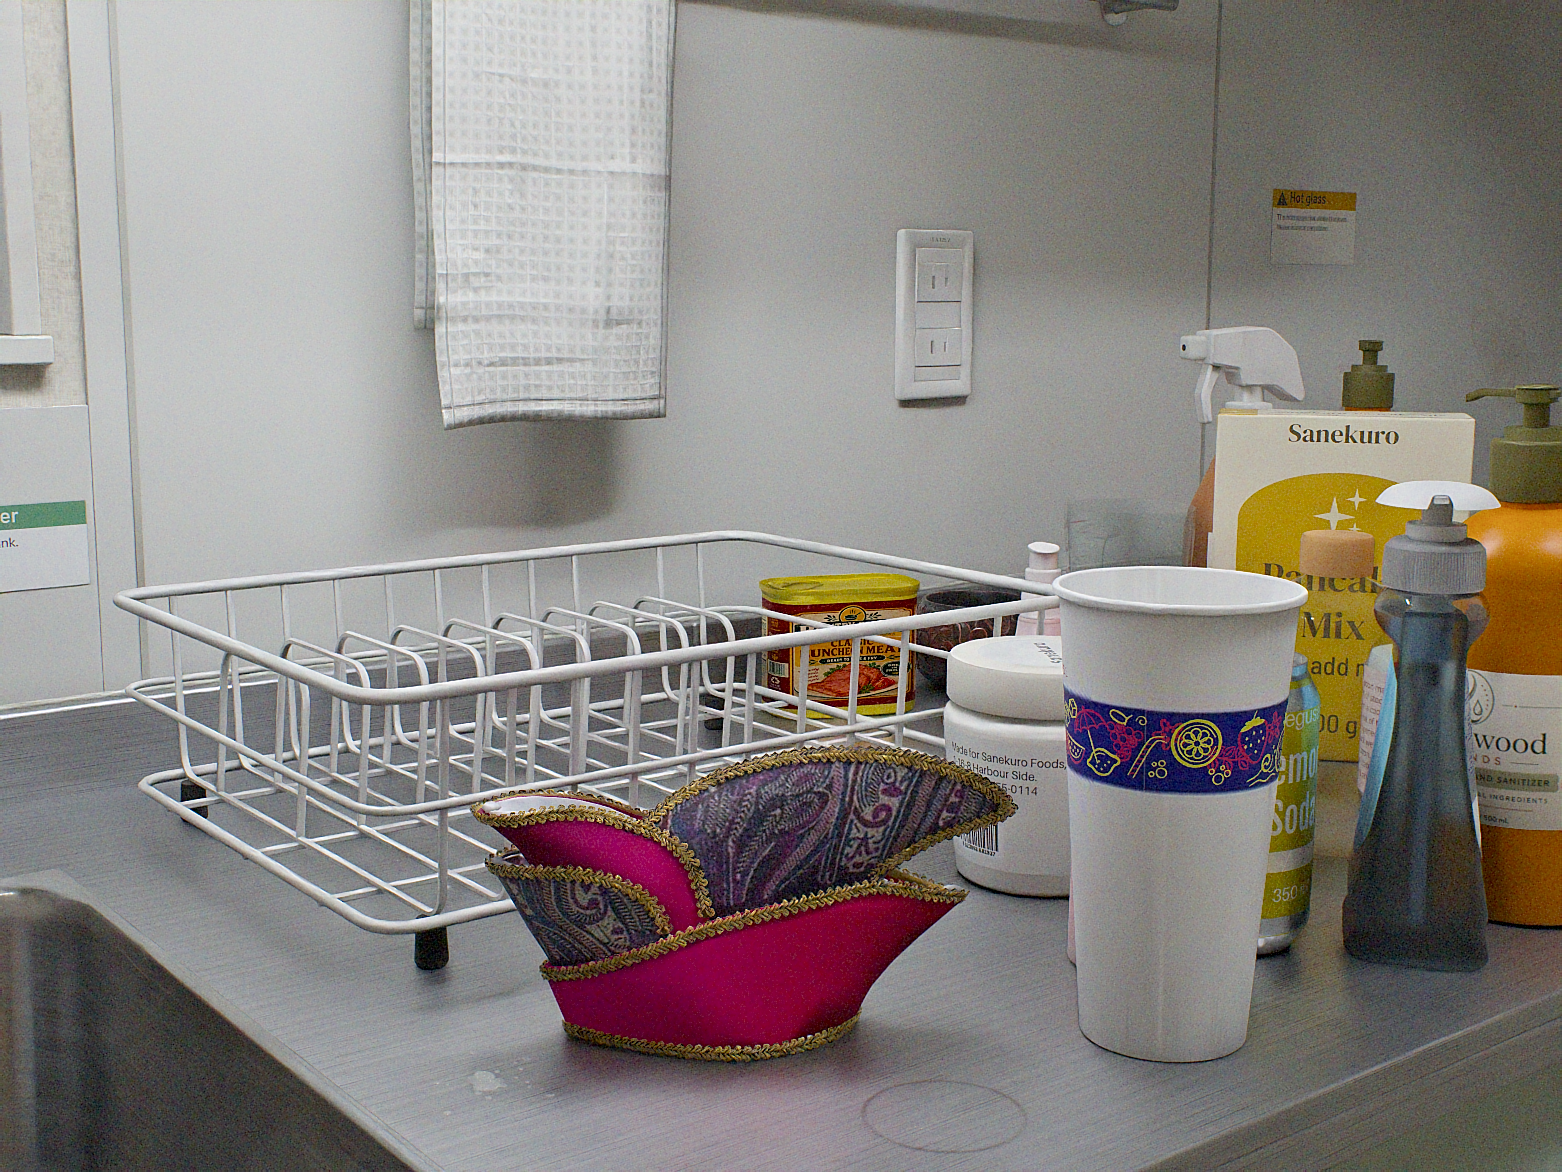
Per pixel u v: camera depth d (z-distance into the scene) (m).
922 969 0.763
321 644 1.098
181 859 0.902
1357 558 0.850
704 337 1.238
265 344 1.054
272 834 0.942
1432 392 1.754
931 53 1.327
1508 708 0.802
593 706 1.122
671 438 1.232
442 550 1.139
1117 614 0.645
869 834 0.694
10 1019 0.864
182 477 1.035
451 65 1.037
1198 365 1.545
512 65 1.062
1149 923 0.663
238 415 1.050
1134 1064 0.671
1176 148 1.495
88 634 1.014
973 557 1.415
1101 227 1.454
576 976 0.679
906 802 0.696
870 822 0.693
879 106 1.304
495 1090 0.648
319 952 0.779
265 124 1.038
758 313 1.262
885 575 1.244
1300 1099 0.644
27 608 0.993
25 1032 0.865
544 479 1.177
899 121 1.316
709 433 1.250
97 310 0.995
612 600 1.220
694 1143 0.609
